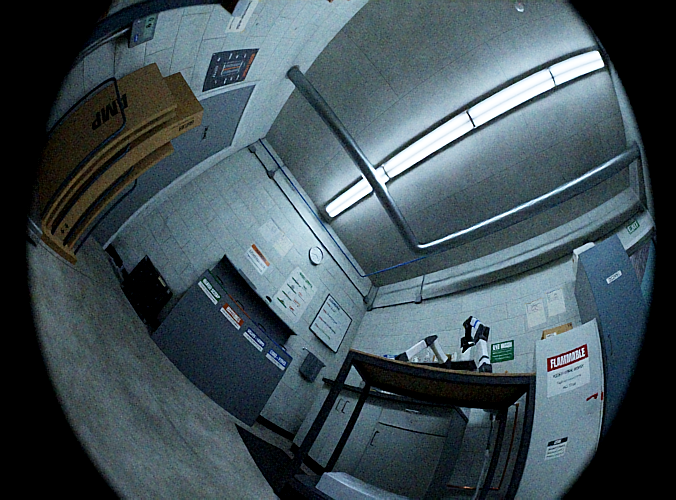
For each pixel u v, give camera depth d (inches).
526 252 69.77
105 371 9.49
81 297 11.21
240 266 89.52
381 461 36.77
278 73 66.52
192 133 54.64
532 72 32.99
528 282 60.26
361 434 48.20
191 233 75.70
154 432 11.35
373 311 132.99
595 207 35.77
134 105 15.81
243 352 64.61
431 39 49.49
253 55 45.77
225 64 40.04
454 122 64.62
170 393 26.92
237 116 72.28
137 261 53.88
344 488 21.01
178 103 26.79
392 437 41.63
